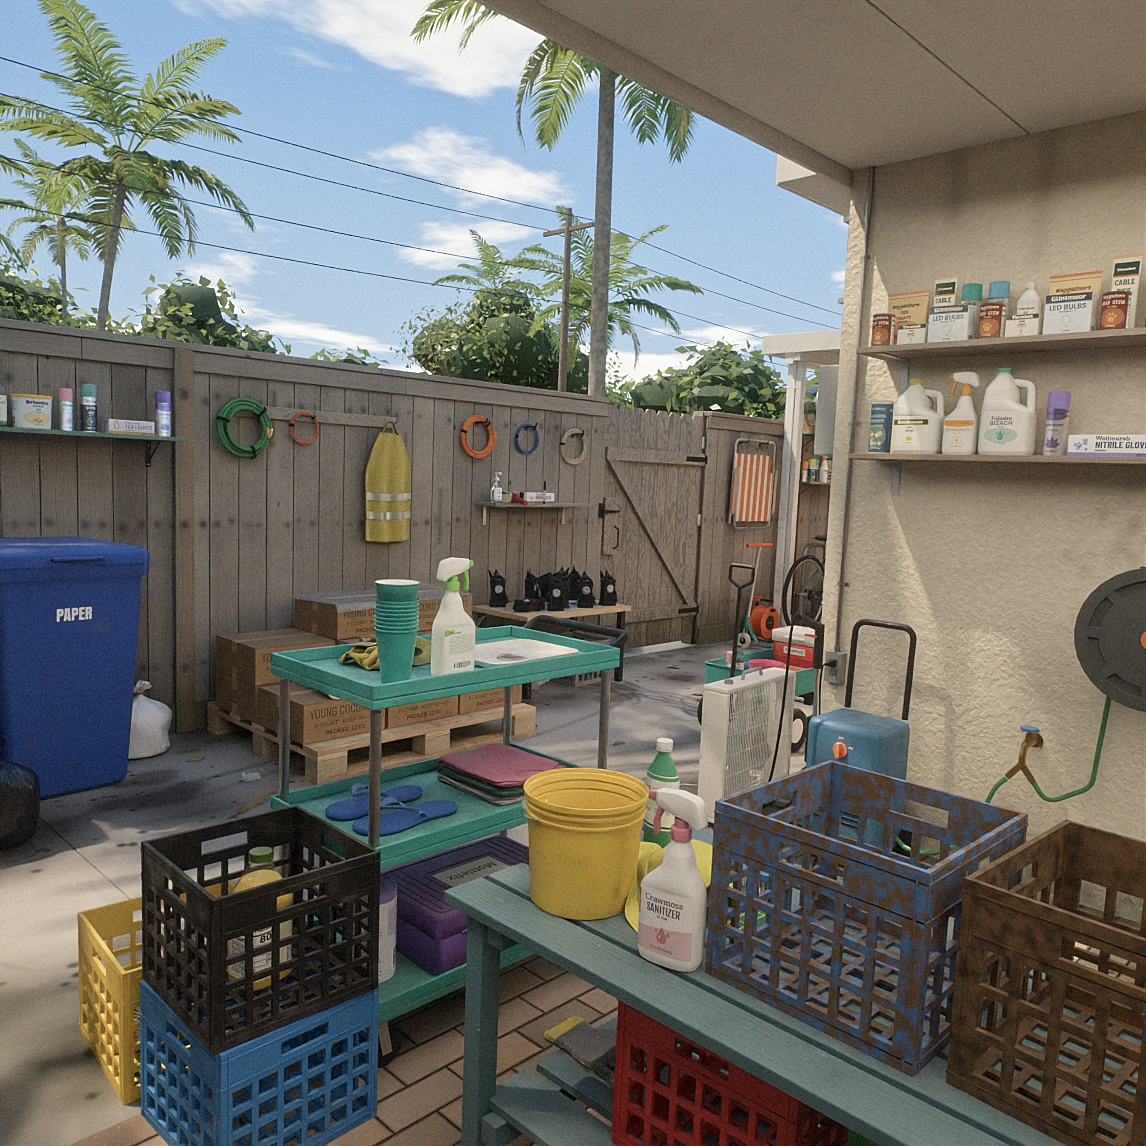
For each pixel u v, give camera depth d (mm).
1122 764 2902
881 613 3434
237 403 4485
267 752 4149
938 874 1179
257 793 3700
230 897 1606
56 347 3928
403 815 2136
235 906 1615
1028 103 2762
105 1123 1836
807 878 1284
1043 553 3033
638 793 1683
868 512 3450
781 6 2260
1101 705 2935
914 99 2767
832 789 1614
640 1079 1527
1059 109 2796
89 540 3707
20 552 3294
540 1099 1677
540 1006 2302
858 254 3428
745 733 3569
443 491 5480
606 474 6513
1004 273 3075
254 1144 1685
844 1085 1167
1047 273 2984
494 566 5822
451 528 5553
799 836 1290
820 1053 1230
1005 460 2890
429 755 4220
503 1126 1635
